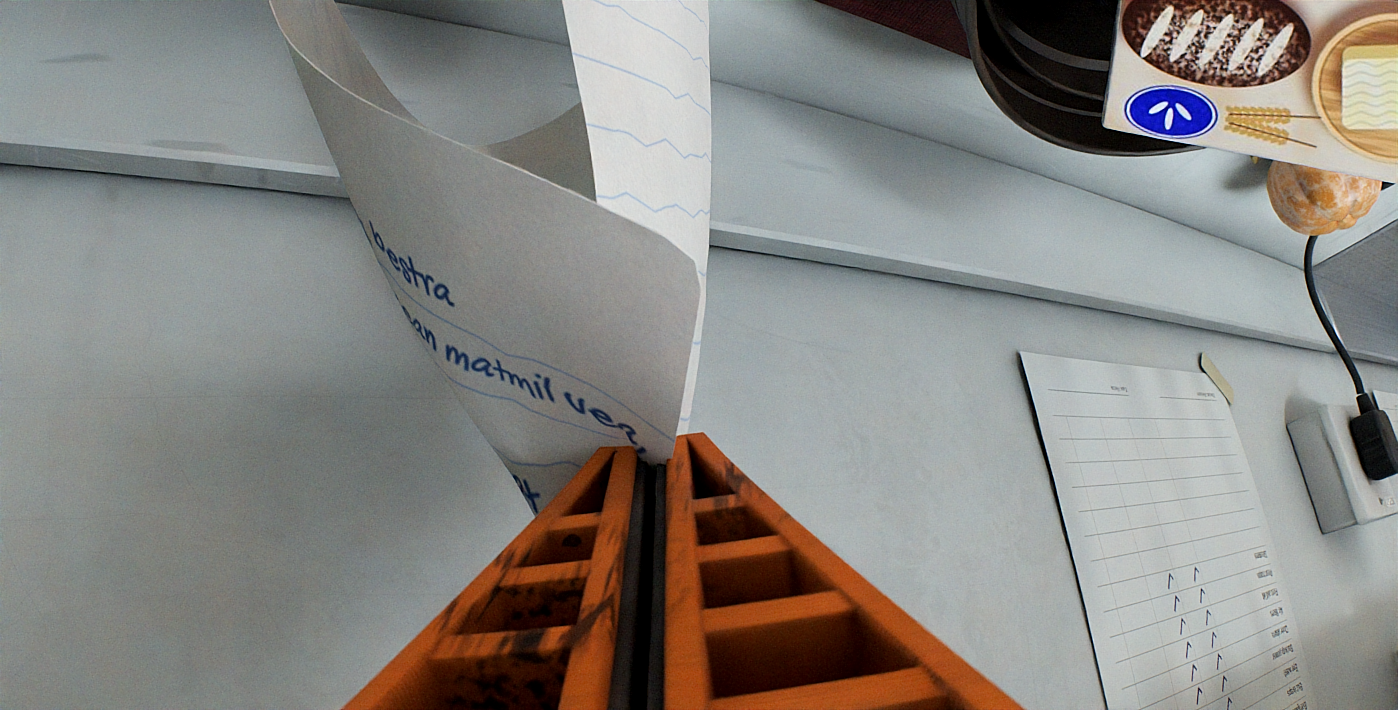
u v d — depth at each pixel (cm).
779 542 5.5
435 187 7.0
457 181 6.8
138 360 19.9
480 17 27.9
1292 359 55.0
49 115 19.5
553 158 19.2
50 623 16.3
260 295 22.3
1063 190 42.7
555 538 6.4
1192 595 35.9
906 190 35.3
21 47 19.8
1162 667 32.7
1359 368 63.7
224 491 19.7
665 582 5.2
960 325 35.9
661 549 5.9
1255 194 47.3
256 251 22.8
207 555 18.8
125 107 20.7
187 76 22.1
